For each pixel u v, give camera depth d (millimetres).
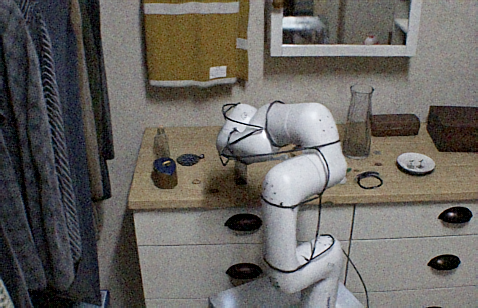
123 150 1836
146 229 1507
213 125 1804
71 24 1135
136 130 1802
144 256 1553
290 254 1034
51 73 1011
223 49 1590
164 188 1475
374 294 1662
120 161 1857
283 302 1381
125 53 1671
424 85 1760
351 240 1557
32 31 982
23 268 1119
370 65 1721
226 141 1173
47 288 1426
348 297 1393
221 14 1539
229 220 1498
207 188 1482
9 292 947
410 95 1776
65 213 1161
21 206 1053
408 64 1723
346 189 1475
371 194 1454
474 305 1711
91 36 1364
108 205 1942
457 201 1503
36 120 960
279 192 989
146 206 1444
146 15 1533
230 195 1453
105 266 2079
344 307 1363
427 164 1560
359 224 1527
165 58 1592
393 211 1510
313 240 1143
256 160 1142
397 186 1485
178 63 1599
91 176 1401
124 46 1660
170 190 1474
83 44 1310
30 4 957
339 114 1802
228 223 1497
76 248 1232
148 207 1446
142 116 1778
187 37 1564
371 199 1461
